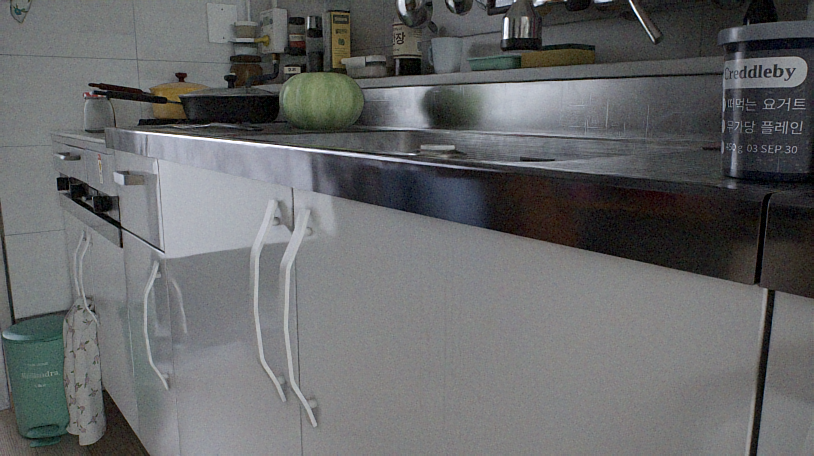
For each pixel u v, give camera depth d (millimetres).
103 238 1459
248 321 808
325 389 660
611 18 1032
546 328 405
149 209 1118
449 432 499
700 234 301
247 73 2005
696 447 331
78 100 1858
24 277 1842
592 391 382
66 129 1850
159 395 1214
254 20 2091
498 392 449
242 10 2111
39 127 1808
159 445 1261
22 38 1751
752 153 369
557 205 368
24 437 1731
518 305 423
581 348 385
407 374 537
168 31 1980
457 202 437
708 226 297
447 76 1203
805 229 264
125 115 1942
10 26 1730
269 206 697
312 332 668
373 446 595
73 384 1671
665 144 815
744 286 302
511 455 445
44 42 1784
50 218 1860
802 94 349
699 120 832
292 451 745
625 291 355
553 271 395
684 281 326
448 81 1203
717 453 322
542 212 377
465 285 464
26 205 1818
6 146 1766
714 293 314
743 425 310
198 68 2053
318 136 1122
